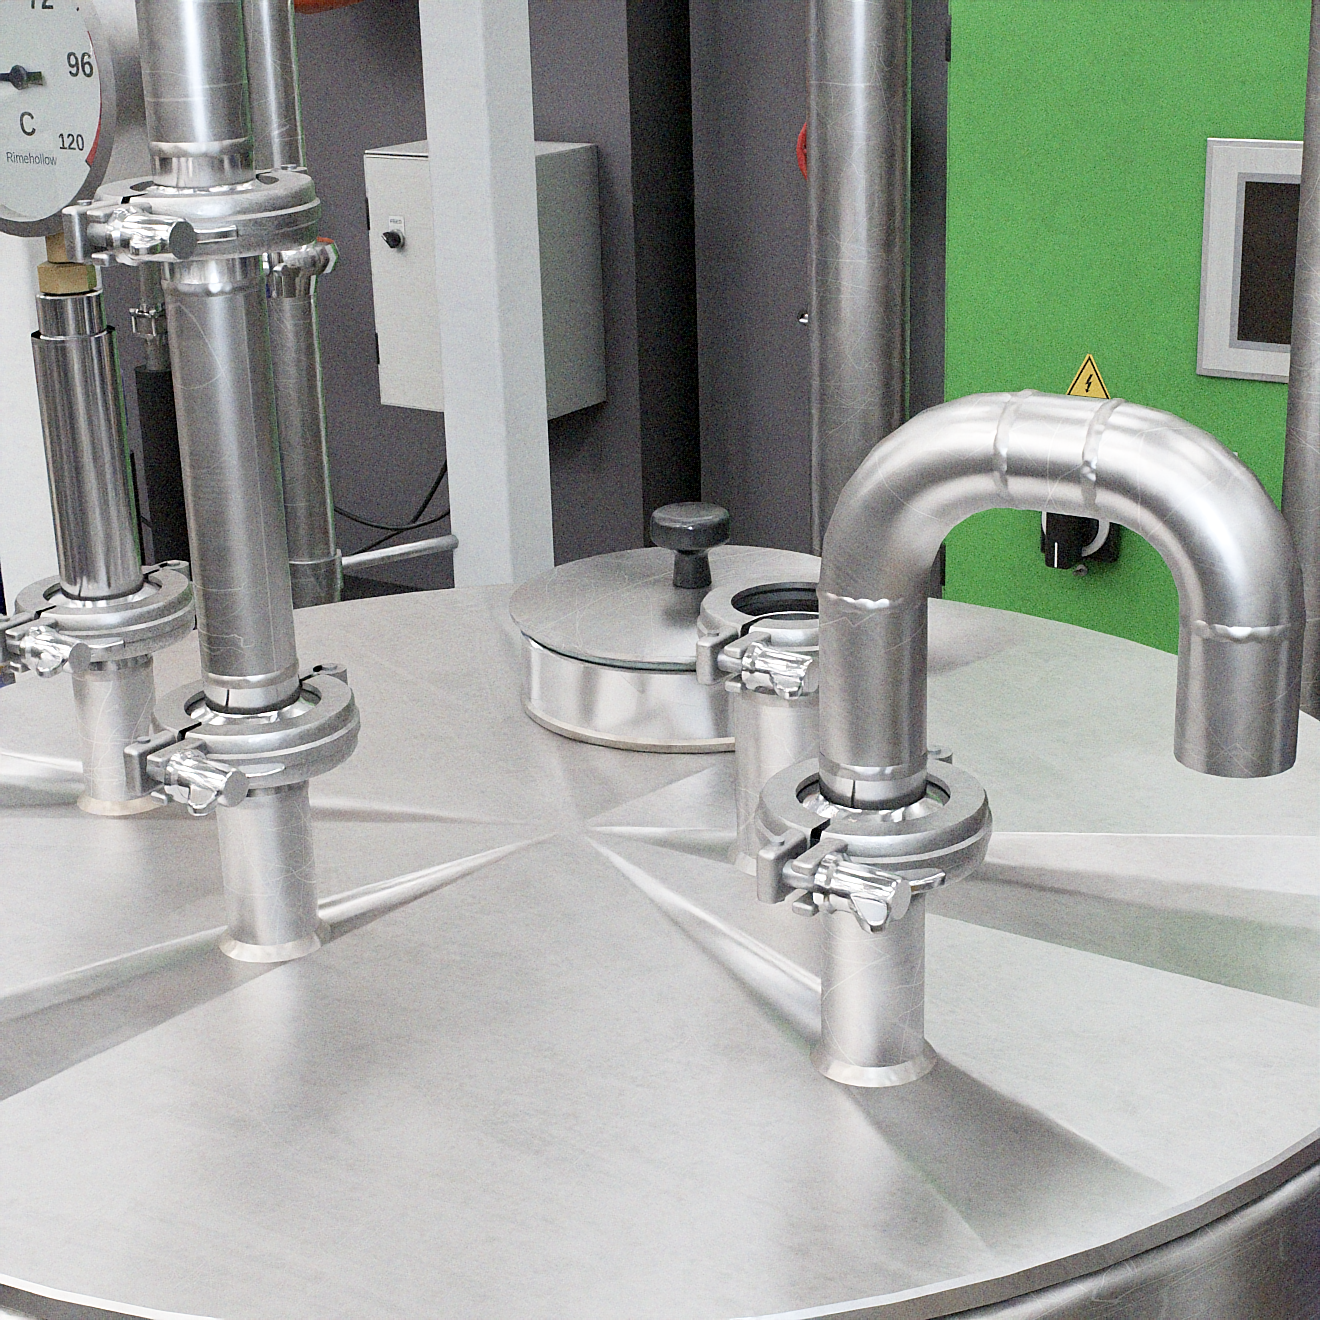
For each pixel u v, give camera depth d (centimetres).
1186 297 245.5
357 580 391.6
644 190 331.2
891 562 58.5
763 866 59.0
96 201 64.5
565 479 374.3
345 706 69.9
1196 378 247.5
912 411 334.4
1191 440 53.6
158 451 377.9
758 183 337.9
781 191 336.1
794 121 331.6
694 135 341.7
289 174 66.9
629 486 367.3
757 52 331.7
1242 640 53.4
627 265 355.2
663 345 337.9
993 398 56.3
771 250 339.9
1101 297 251.0
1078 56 244.5
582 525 375.0
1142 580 258.0
